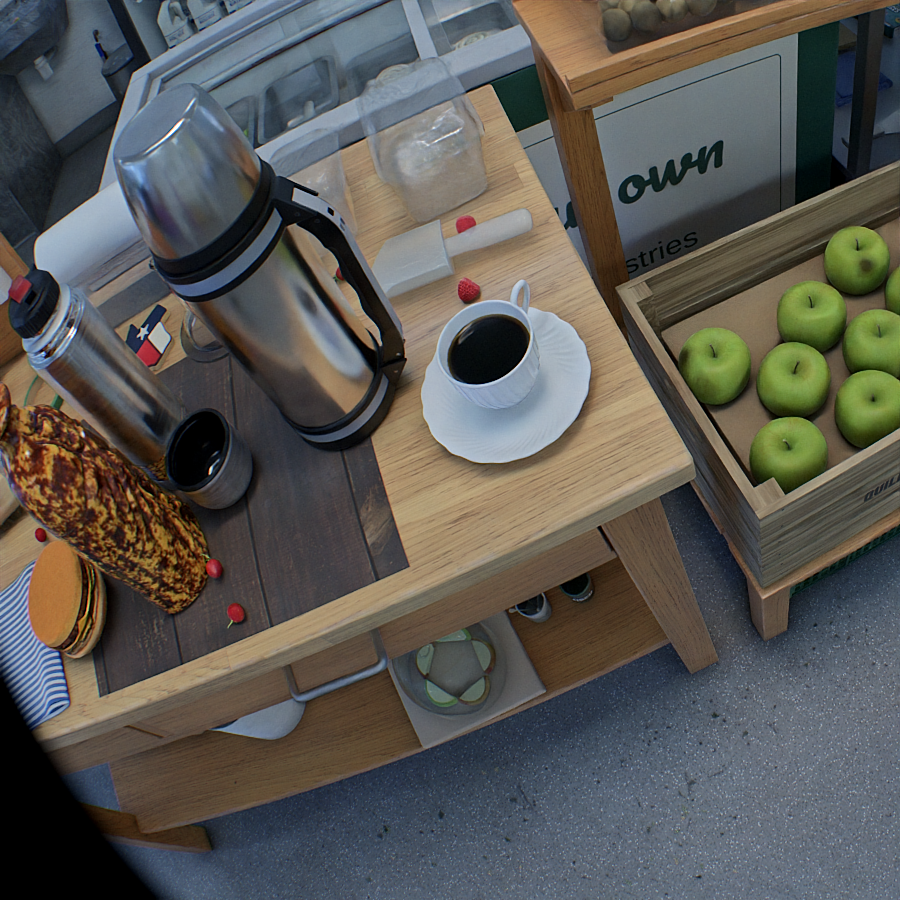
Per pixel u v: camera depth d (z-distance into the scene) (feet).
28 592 1.317
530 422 1.935
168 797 2.692
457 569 1.704
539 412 1.953
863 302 3.489
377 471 1.856
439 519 1.782
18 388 1.985
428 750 3.832
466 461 1.883
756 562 3.064
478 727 3.315
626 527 2.212
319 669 1.921
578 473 1.866
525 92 3.329
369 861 3.298
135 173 1.076
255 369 1.554
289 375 1.603
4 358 2.038
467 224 2.321
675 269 3.244
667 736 3.979
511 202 2.451
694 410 2.811
